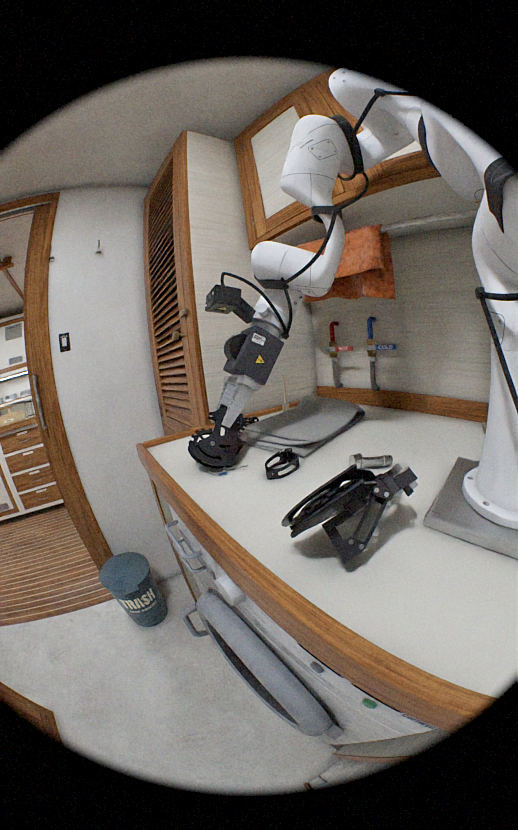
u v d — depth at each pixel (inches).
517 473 4.81
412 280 18.49
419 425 18.12
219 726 14.23
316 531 8.48
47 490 67.39
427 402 20.87
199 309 21.78
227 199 20.35
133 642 27.79
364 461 12.14
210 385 23.96
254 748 10.52
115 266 29.66
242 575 6.76
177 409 31.59
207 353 23.17
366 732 4.36
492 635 2.18
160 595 34.82
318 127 5.71
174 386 30.60
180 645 28.48
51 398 27.86
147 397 37.47
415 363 21.36
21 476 60.65
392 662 2.77
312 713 6.71
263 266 13.18
